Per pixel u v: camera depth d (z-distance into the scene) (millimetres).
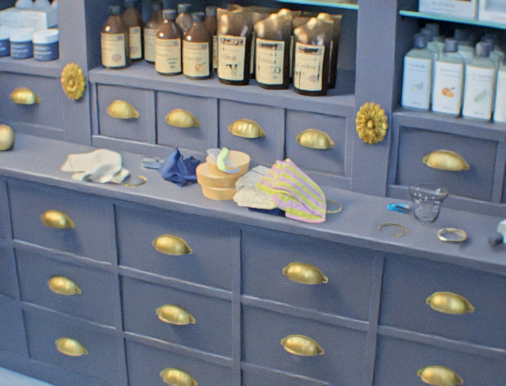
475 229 2140
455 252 2033
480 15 2059
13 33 2630
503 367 2116
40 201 2510
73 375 2729
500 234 2039
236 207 2248
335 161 2337
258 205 2208
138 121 2537
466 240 2088
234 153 2332
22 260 2632
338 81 2438
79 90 2550
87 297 2578
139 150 2561
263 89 2367
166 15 2419
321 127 2315
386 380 2268
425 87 2184
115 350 2616
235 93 2366
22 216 2562
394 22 2113
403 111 2218
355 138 2273
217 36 2386
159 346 2529
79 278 2562
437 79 2160
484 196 2204
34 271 2628
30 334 2746
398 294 2158
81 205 2452
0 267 2685
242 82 2387
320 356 2322
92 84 2545
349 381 2316
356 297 2209
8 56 2695
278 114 2344
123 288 2506
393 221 2180
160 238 2376
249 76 2388
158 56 2458
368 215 2210
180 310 2444
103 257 2492
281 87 2356
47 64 2601
